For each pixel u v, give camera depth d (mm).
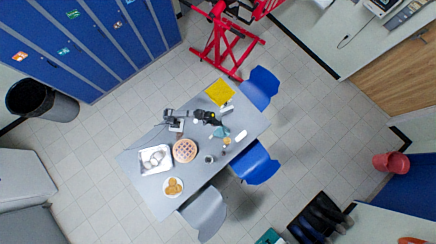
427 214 1739
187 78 2788
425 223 1536
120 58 2335
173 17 2405
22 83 2139
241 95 1936
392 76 2296
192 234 2256
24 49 1569
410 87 2216
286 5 2661
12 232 1746
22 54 1587
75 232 2242
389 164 2495
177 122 1746
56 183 2381
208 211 1911
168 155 1765
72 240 2220
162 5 2153
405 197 2057
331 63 2698
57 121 2493
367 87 2659
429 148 2181
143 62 2672
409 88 2232
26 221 1917
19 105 2162
